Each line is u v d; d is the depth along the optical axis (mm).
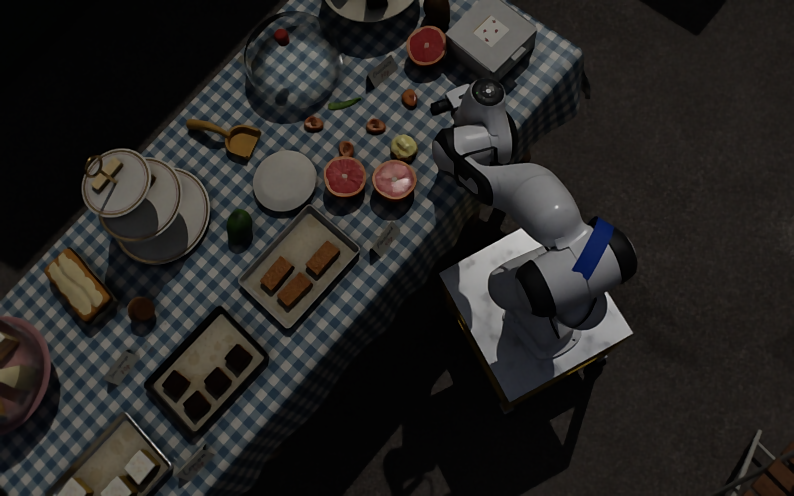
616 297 2400
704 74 2605
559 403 2319
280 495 2333
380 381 2407
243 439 1669
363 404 2391
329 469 2340
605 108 2610
